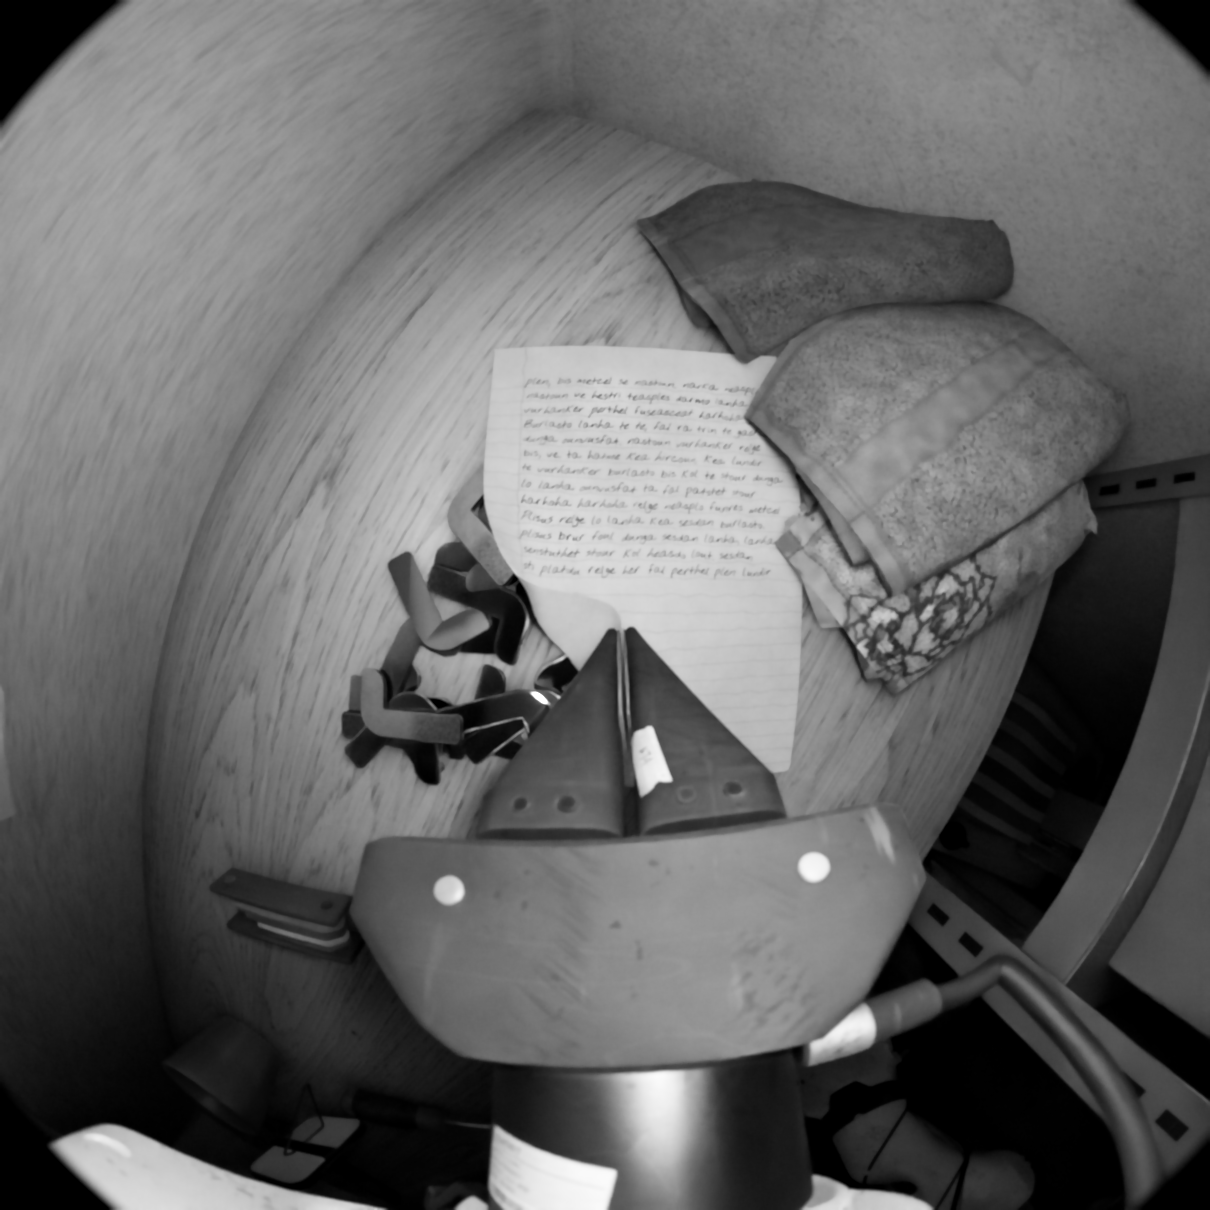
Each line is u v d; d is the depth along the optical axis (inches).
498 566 6.90
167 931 6.92
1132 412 6.12
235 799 7.19
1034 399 4.39
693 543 7.60
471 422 7.39
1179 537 5.40
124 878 5.98
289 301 6.11
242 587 7.08
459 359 7.30
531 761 4.02
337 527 7.25
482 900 2.53
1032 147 2.84
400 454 7.30
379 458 7.26
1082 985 3.97
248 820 7.24
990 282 4.79
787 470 7.85
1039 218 4.24
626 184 7.34
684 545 7.56
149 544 5.69
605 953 2.20
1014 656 8.63
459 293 7.21
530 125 7.00
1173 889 3.47
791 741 8.09
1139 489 6.99
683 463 7.69
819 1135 31.08
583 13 3.98
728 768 3.74
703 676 7.55
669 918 2.38
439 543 7.44
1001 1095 21.07
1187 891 3.03
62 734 3.94
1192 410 4.17
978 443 4.74
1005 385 4.59
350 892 7.52
